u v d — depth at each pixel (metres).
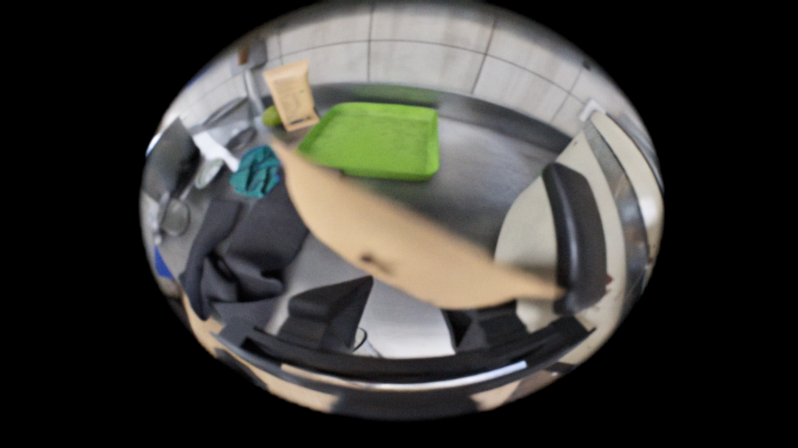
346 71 0.247
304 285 0.167
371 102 0.322
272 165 0.240
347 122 0.308
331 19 0.094
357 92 0.296
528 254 0.107
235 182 0.208
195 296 0.090
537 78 0.178
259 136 0.292
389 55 0.208
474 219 0.224
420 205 0.229
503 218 0.228
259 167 0.225
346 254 0.052
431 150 0.273
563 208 0.051
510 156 0.297
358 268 0.185
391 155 0.266
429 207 0.229
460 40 0.150
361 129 0.297
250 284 0.149
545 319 0.064
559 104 0.212
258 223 0.192
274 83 0.167
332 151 0.265
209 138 0.311
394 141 0.283
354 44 0.176
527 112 0.274
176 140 0.113
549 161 0.313
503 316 0.054
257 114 0.331
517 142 0.328
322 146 0.271
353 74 0.256
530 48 0.110
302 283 0.168
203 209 0.193
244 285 0.146
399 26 0.132
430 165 0.258
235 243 0.173
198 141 0.312
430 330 0.151
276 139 0.284
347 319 0.084
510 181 0.264
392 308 0.164
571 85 0.145
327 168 0.217
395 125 0.308
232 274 0.145
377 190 0.236
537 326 0.069
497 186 0.255
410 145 0.281
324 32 0.130
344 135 0.287
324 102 0.321
